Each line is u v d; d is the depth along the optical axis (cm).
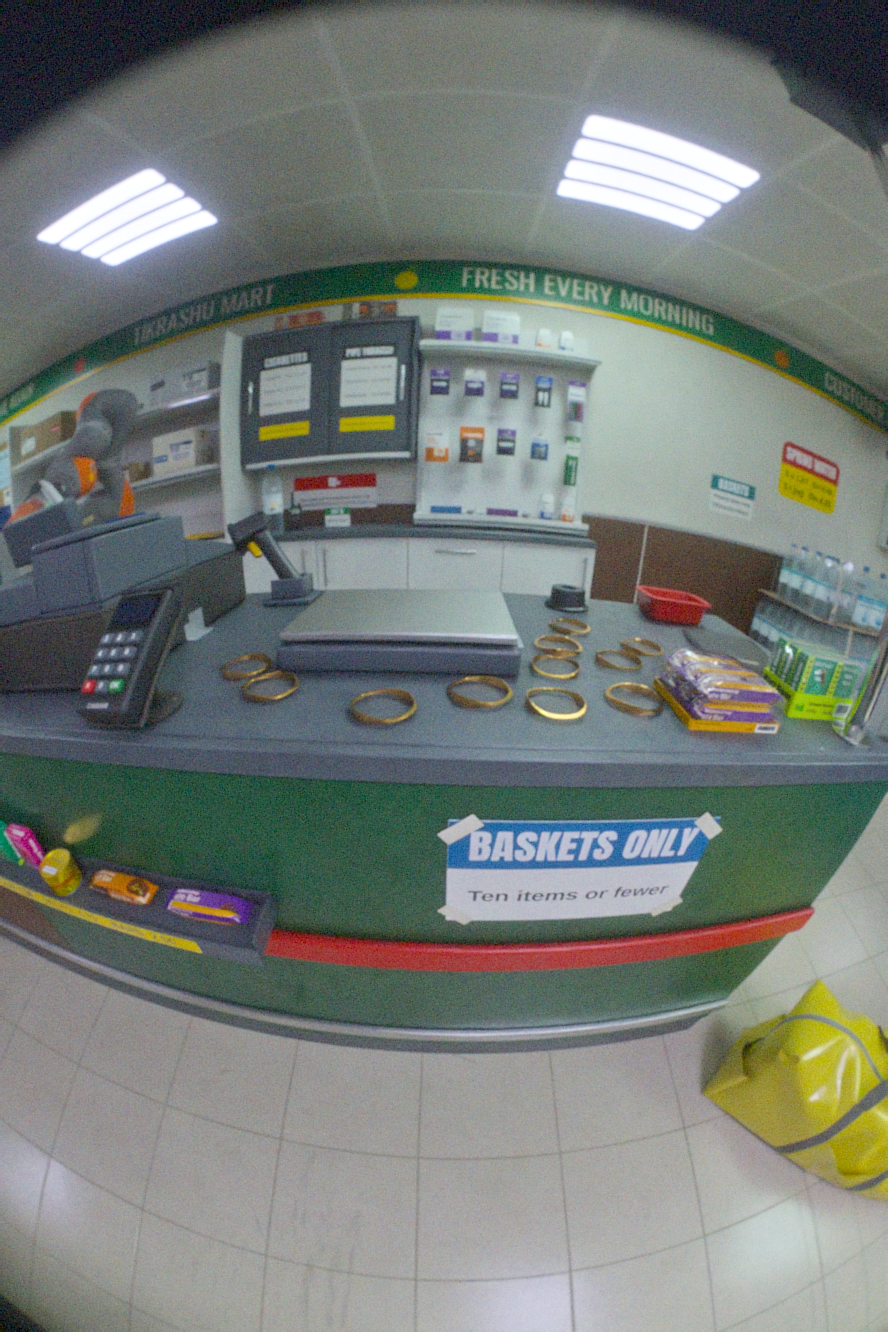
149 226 48.3
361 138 36.5
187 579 59.2
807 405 145.3
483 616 56.1
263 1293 25.8
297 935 52.0
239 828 42.6
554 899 48.6
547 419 163.5
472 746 39.2
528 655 58.7
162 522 49.9
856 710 42.4
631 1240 41.1
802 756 39.8
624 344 143.2
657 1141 61.4
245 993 66.8
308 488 181.9
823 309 82.6
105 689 32.8
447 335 134.3
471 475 178.4
